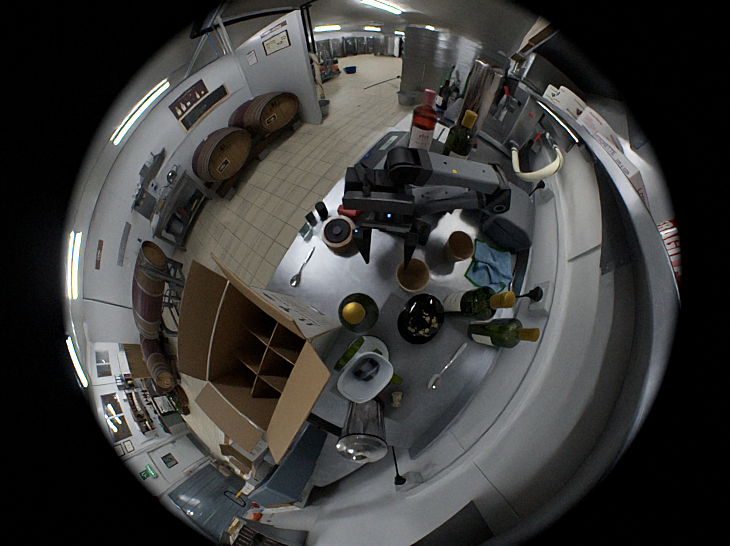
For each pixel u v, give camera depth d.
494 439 0.219
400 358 0.541
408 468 0.377
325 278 0.589
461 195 0.401
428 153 0.310
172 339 1.357
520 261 0.569
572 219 0.271
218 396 0.212
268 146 1.814
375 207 0.332
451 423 0.422
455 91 1.169
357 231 0.433
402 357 0.541
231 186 1.560
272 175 1.703
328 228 0.562
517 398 0.258
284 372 0.394
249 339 0.385
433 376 0.525
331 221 0.572
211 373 0.239
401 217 0.421
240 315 0.321
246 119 1.068
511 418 0.230
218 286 0.239
